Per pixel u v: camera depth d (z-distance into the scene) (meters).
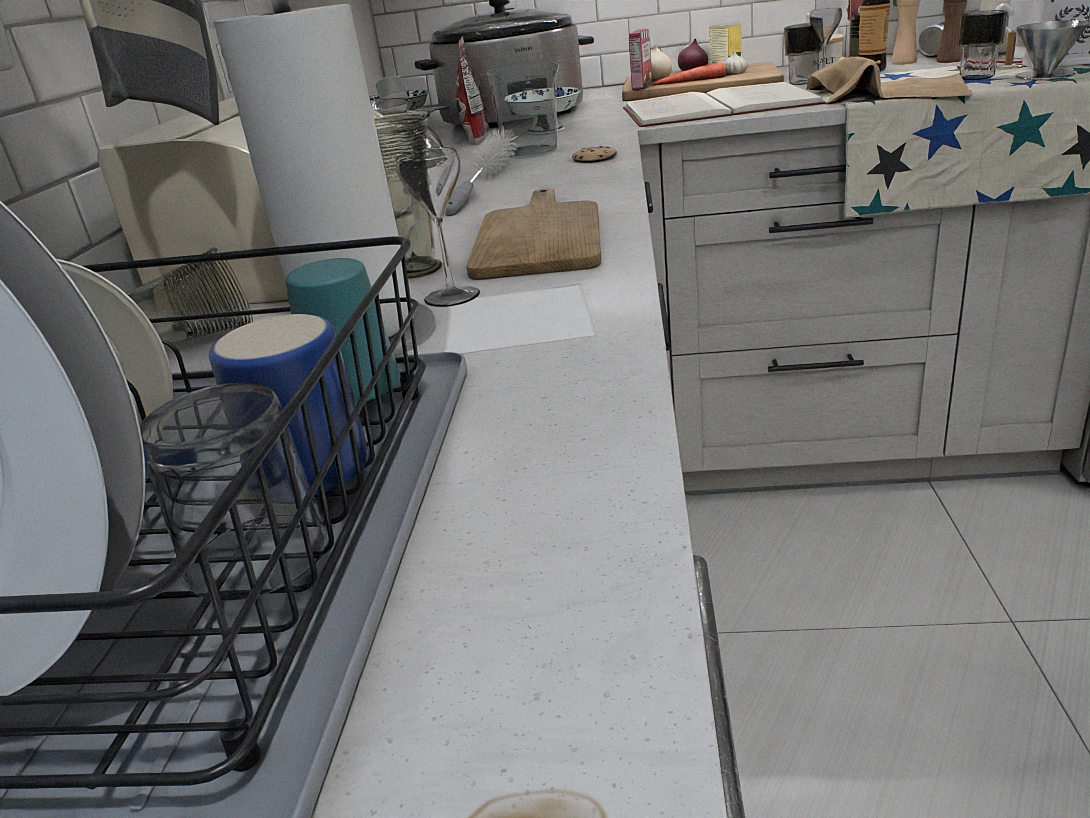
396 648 0.435
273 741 0.385
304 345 0.491
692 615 0.431
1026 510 1.902
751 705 1.509
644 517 0.510
